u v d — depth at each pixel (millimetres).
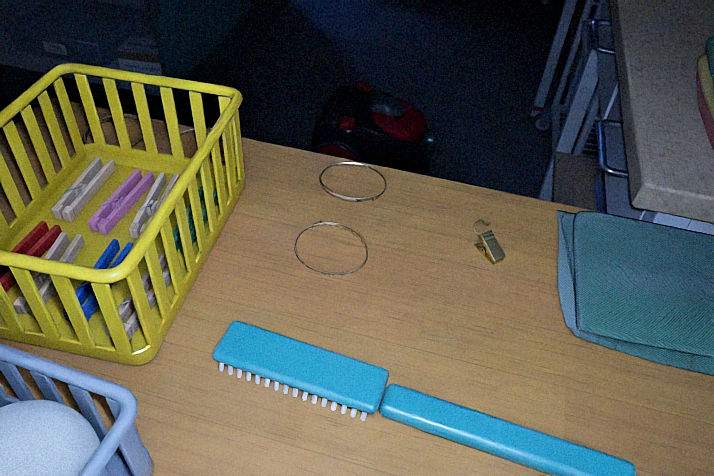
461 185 536
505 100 2352
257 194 512
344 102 1809
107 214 474
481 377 391
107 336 395
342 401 353
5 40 2186
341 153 1814
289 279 444
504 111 2293
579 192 1310
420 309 430
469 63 2560
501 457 345
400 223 495
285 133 2108
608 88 990
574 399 383
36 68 2088
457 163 2034
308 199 511
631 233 480
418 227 493
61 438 279
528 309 435
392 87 2379
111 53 2113
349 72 2448
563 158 1400
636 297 413
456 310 431
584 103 1325
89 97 489
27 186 457
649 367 404
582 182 1337
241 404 368
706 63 695
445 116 2244
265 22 2672
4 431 271
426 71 2488
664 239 477
